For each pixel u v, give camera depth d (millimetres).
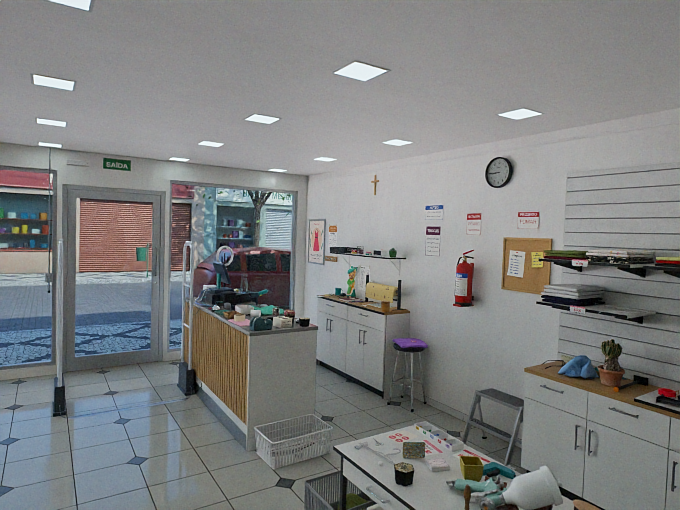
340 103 2982
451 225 4420
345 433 3927
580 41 1941
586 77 2364
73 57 2320
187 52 2204
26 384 4868
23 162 4980
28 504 2792
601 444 2792
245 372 3594
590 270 3271
